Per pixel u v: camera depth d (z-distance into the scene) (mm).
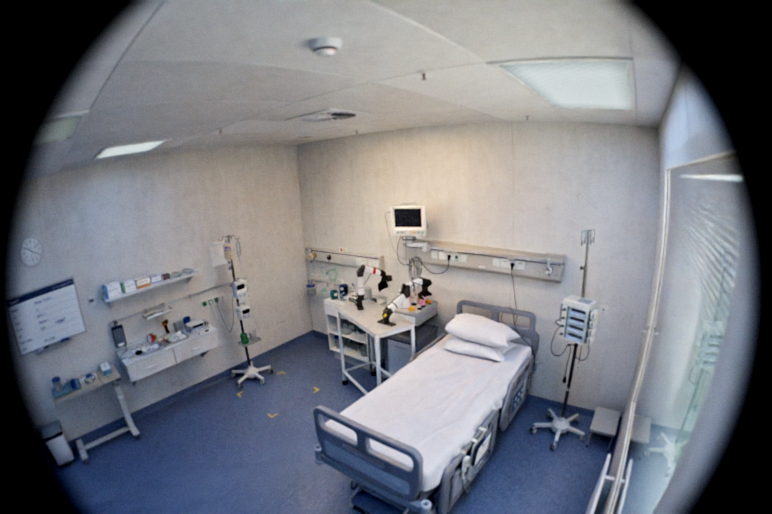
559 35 934
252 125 2770
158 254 3774
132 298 3577
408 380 3087
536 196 3317
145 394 3790
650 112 1876
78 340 3068
